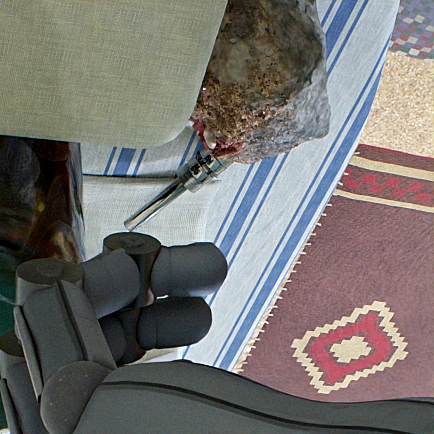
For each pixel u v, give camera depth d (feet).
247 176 1.671
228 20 1.275
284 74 1.281
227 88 1.279
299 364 6.843
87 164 1.608
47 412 0.604
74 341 0.635
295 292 6.307
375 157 5.546
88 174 1.624
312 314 6.478
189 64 1.037
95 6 0.969
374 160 5.562
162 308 0.806
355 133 1.632
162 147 1.602
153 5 0.977
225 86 1.279
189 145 1.606
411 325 6.679
